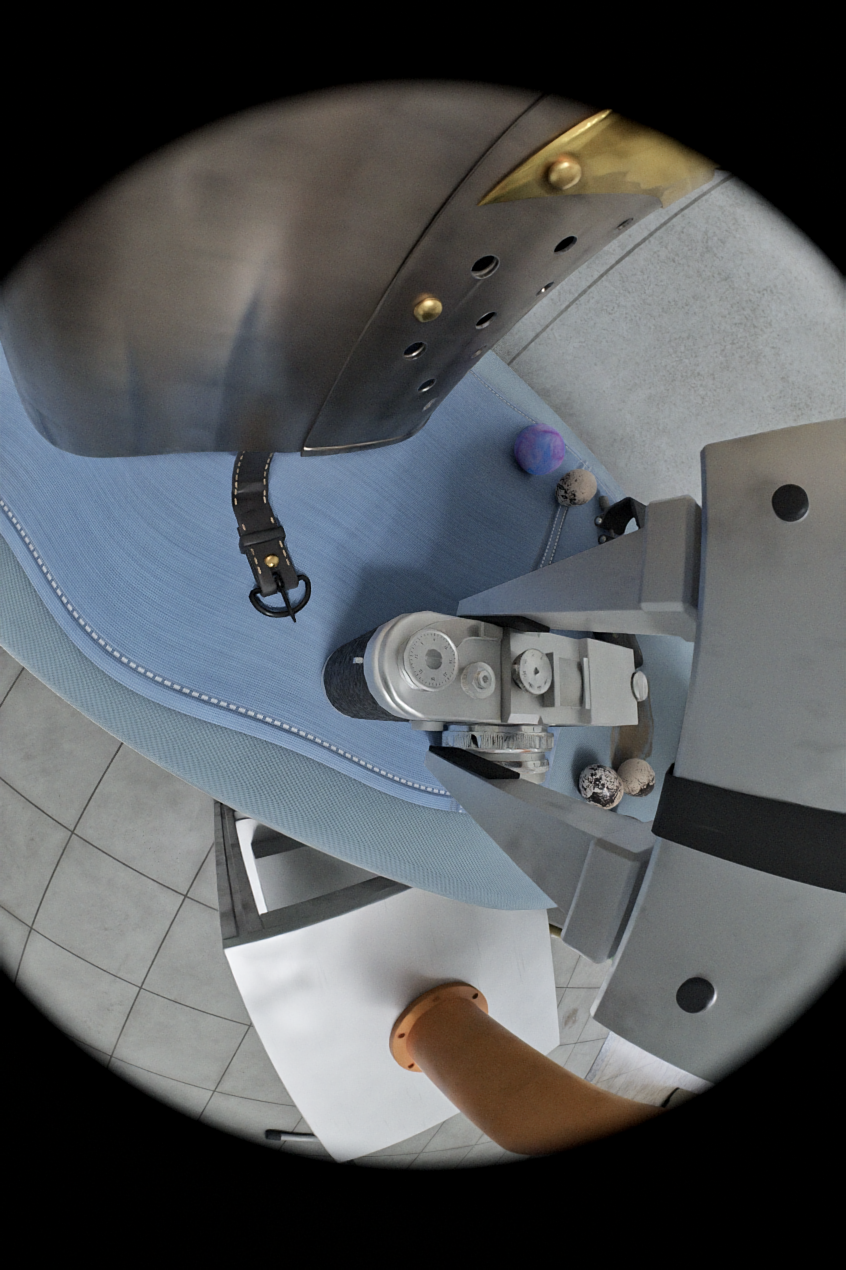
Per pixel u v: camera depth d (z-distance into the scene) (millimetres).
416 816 168
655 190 53
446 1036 258
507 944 373
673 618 75
